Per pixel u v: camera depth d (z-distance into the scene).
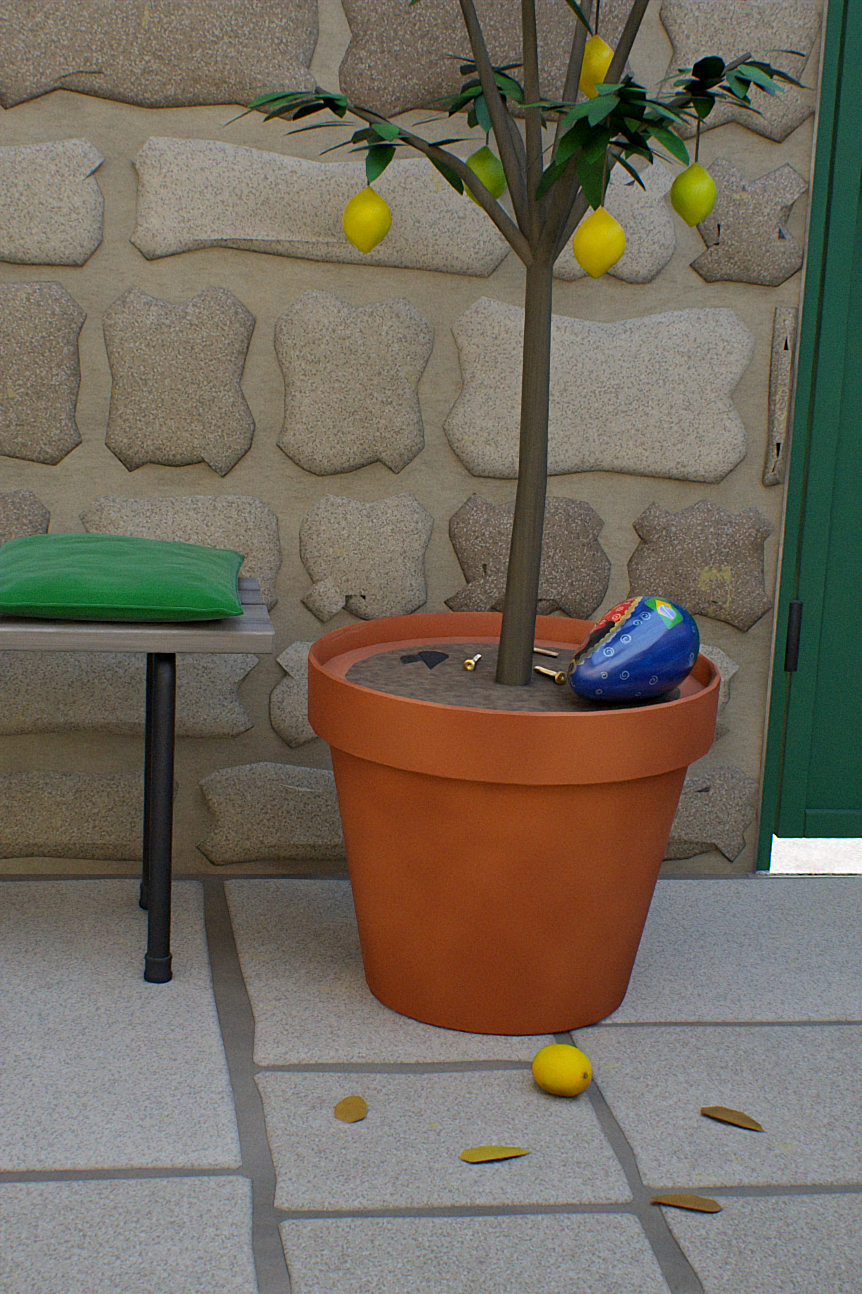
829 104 3.295
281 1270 2.344
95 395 3.259
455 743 2.749
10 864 3.401
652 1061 2.862
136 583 2.916
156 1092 2.714
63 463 3.276
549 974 2.887
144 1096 2.702
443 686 2.937
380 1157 2.582
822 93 3.290
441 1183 2.529
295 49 3.176
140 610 2.902
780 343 3.357
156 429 3.268
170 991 3.002
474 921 2.854
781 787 3.538
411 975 2.924
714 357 3.348
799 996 3.083
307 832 3.432
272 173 3.205
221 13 3.148
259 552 3.329
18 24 3.120
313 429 3.297
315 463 3.312
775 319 3.352
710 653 3.454
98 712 3.351
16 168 3.160
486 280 3.292
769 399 3.379
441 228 3.254
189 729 3.379
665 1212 2.491
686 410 3.358
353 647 3.105
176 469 3.298
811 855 3.631
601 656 2.838
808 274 3.348
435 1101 2.726
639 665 2.844
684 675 2.889
